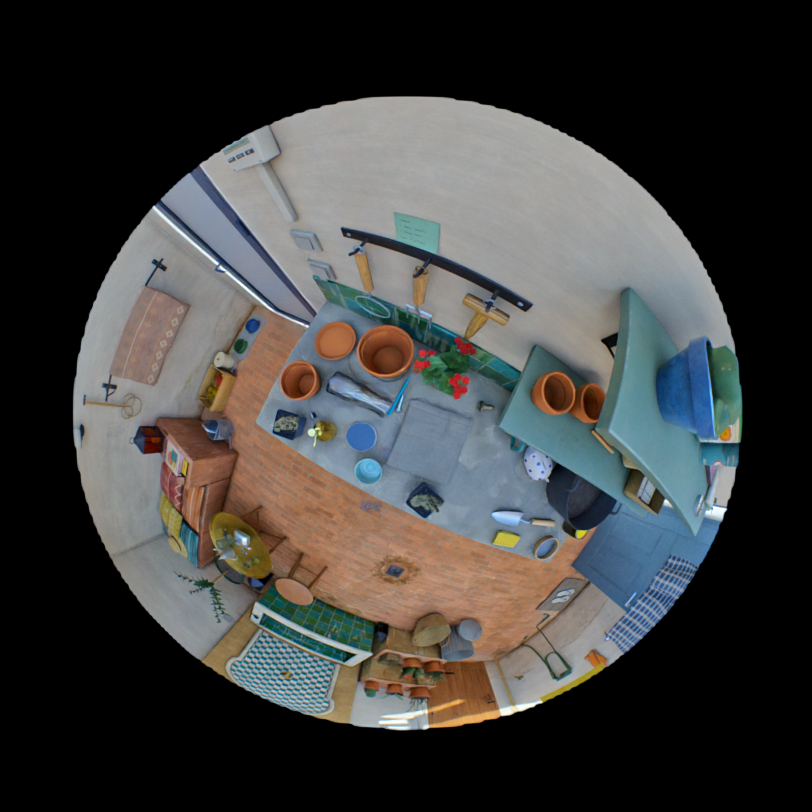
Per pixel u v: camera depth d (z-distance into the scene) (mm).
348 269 548
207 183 145
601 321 271
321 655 1136
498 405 853
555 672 665
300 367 785
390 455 826
